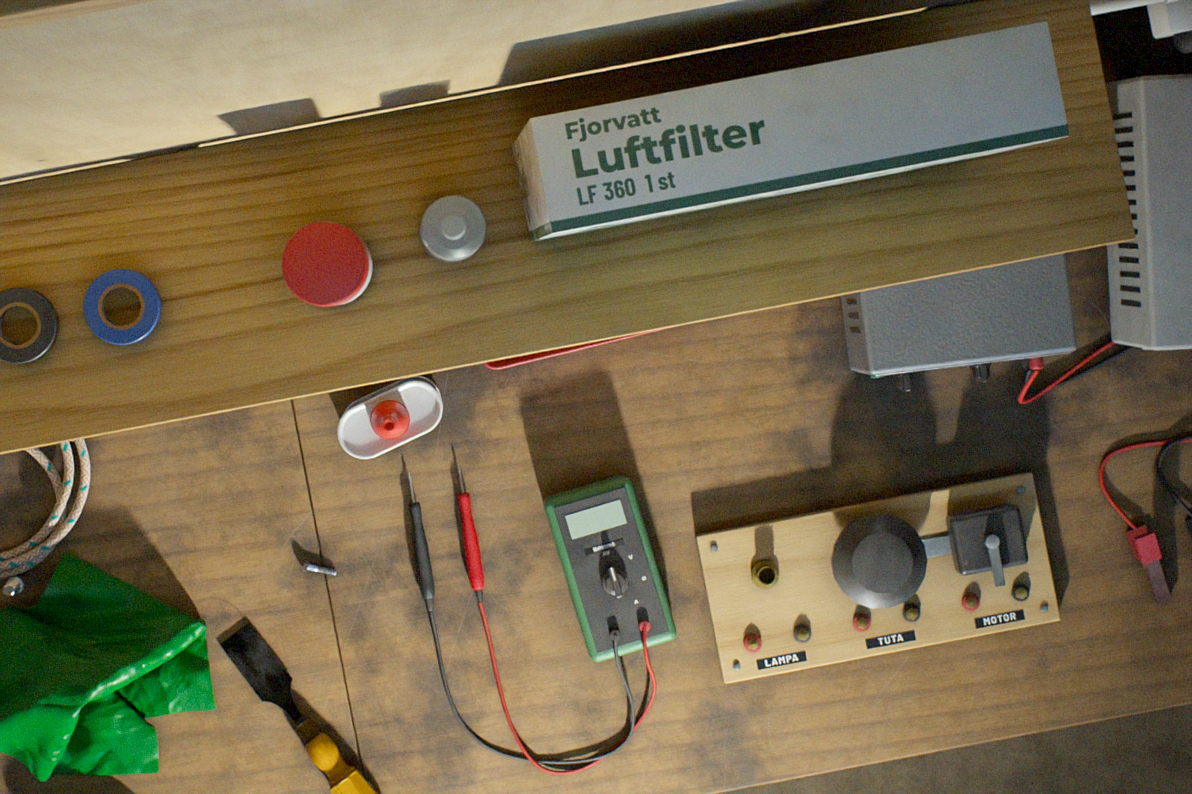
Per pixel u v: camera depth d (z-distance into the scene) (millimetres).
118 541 2861
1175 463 2863
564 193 1982
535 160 2016
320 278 2108
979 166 2348
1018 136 1983
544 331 2345
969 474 2862
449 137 2348
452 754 2857
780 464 2863
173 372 2345
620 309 2346
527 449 2863
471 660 2859
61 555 2861
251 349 2345
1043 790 3753
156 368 2345
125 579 2860
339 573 2861
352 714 2858
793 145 1983
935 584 2842
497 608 2860
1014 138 1983
